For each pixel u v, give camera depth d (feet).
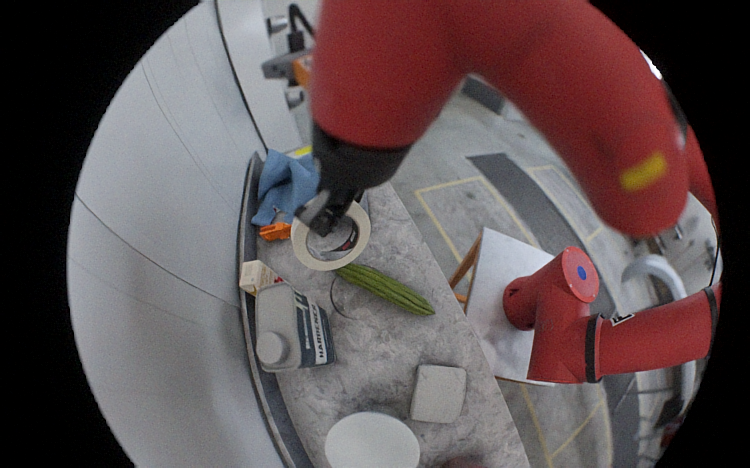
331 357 0.880
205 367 0.486
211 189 0.851
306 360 0.602
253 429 0.545
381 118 0.236
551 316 0.871
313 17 2.280
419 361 0.940
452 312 1.051
